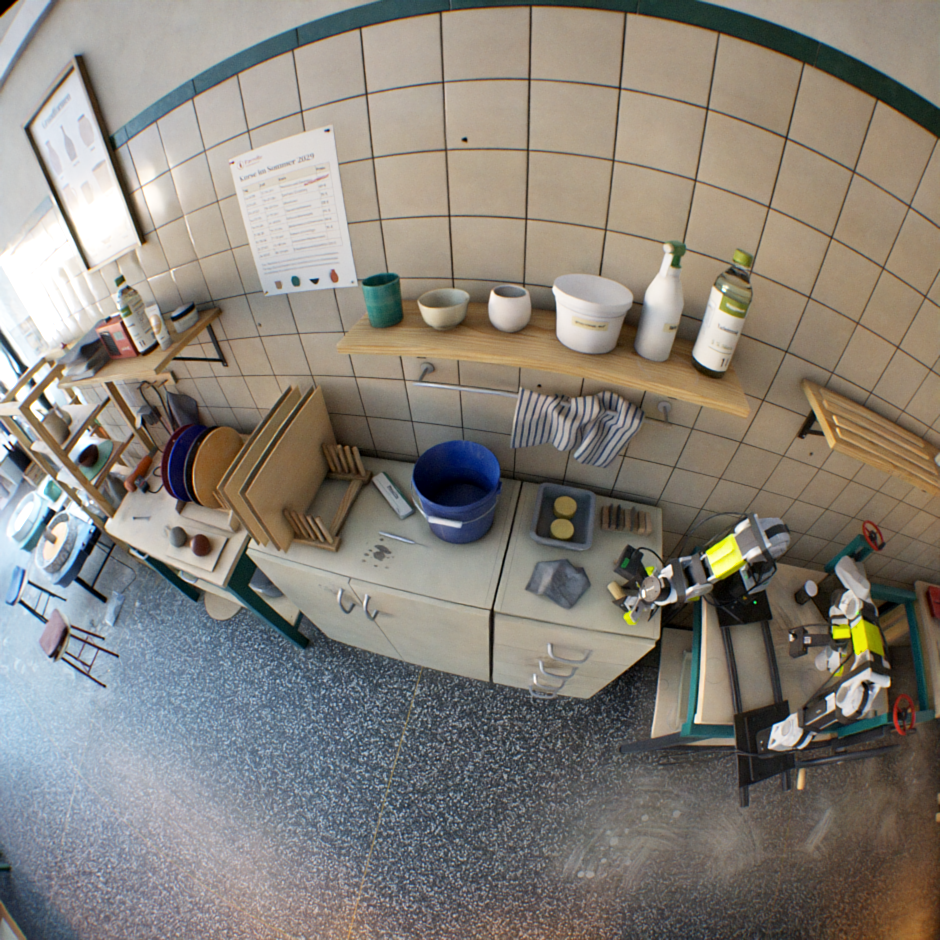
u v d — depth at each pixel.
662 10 0.189
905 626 1.196
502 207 0.596
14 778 0.969
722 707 0.839
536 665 1.304
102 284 0.762
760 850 1.140
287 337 0.955
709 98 0.298
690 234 0.538
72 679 1.530
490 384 0.985
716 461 0.989
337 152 0.507
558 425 0.936
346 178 0.562
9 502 2.507
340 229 0.671
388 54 0.323
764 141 0.321
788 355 0.660
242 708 1.631
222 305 0.868
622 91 0.339
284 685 1.722
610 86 0.338
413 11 0.247
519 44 0.297
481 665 1.461
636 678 1.747
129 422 1.343
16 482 2.599
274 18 0.223
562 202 0.562
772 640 0.926
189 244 0.682
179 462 1.158
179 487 1.187
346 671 1.782
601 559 1.093
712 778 1.421
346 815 1.383
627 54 0.276
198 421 1.327
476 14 0.252
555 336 0.709
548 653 1.168
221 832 1.228
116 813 1.119
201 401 1.252
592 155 0.464
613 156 0.456
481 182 0.555
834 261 0.437
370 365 1.004
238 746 1.514
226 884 1.057
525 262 0.693
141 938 0.697
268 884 1.109
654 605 0.891
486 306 0.781
